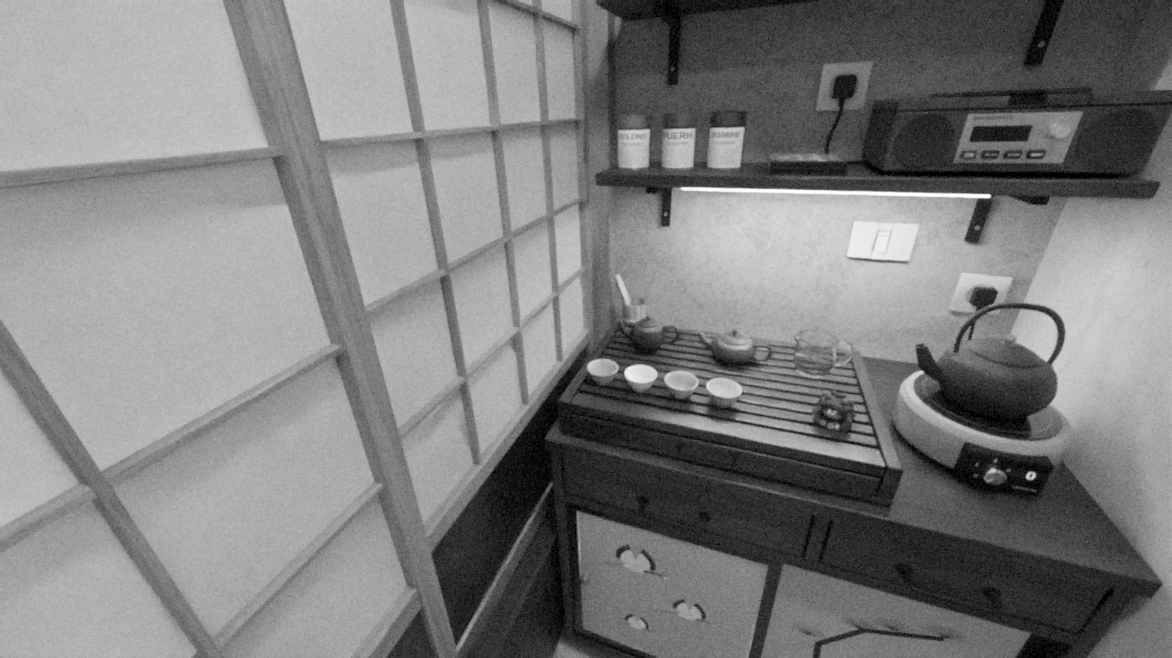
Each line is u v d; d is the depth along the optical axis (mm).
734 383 792
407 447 598
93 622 281
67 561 266
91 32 249
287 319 378
